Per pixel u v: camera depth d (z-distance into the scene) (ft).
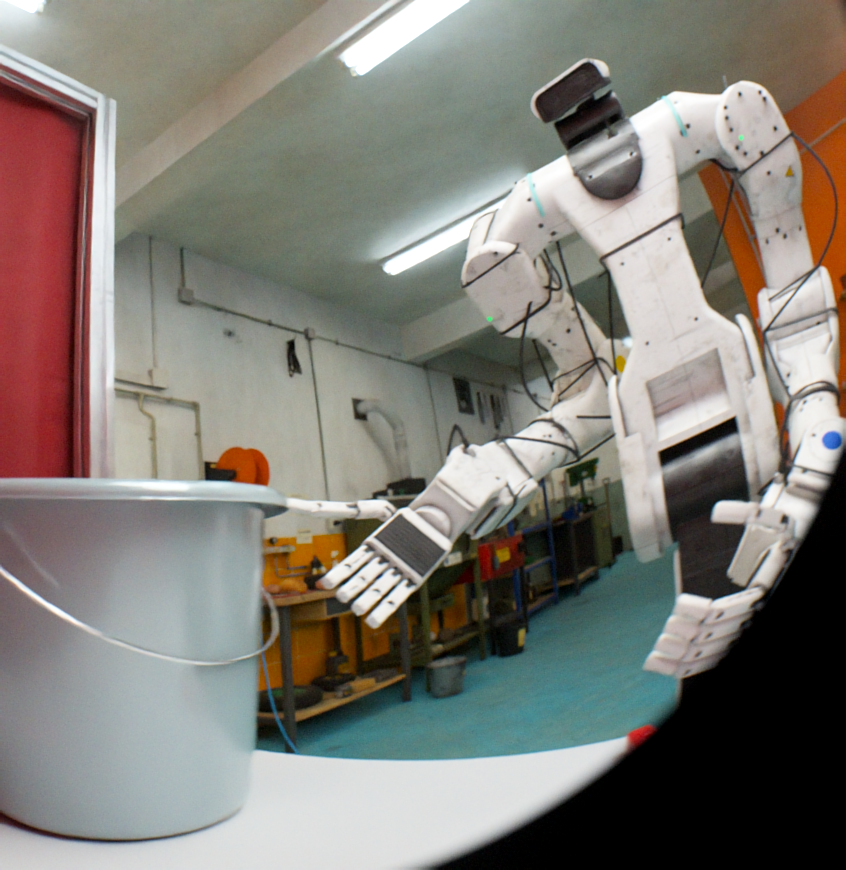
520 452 2.299
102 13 8.016
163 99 9.479
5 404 2.557
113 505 1.160
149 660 1.018
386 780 1.018
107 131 3.501
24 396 2.609
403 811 0.797
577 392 2.652
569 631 10.357
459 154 10.895
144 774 0.878
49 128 3.425
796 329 1.576
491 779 0.830
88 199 3.227
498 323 2.732
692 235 14.512
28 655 1.011
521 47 8.601
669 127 2.068
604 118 2.417
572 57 8.724
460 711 7.103
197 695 1.015
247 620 1.199
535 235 2.544
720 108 1.857
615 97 2.364
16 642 1.030
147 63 8.834
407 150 10.755
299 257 13.829
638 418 1.922
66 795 0.837
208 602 1.134
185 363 11.849
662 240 2.020
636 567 15.723
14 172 3.171
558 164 2.494
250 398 12.537
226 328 13.019
